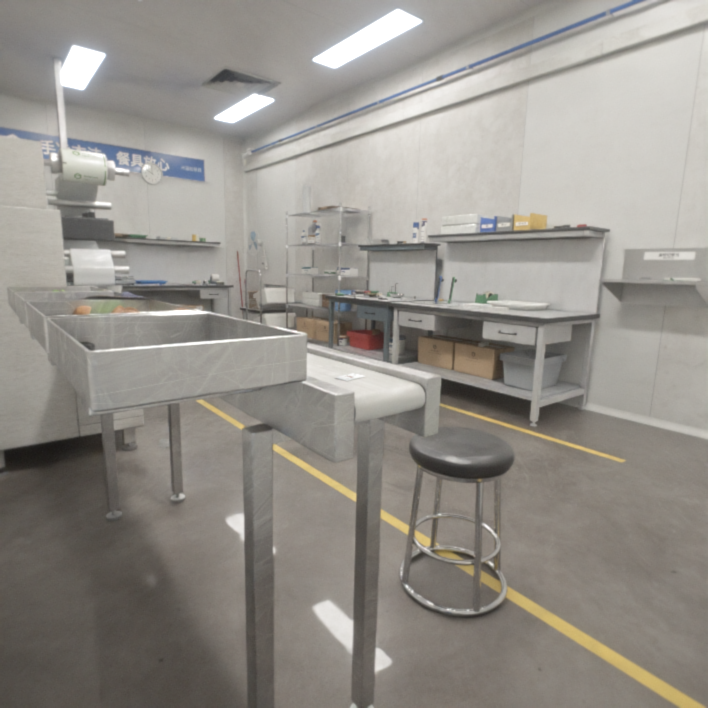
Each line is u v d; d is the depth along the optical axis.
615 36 3.259
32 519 1.923
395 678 1.214
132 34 4.294
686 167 3.051
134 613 1.418
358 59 4.700
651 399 3.339
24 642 1.301
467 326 4.134
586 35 3.453
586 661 1.281
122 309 1.213
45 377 2.324
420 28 4.070
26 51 4.692
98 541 1.781
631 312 3.389
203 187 7.455
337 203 5.962
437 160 4.644
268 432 0.806
